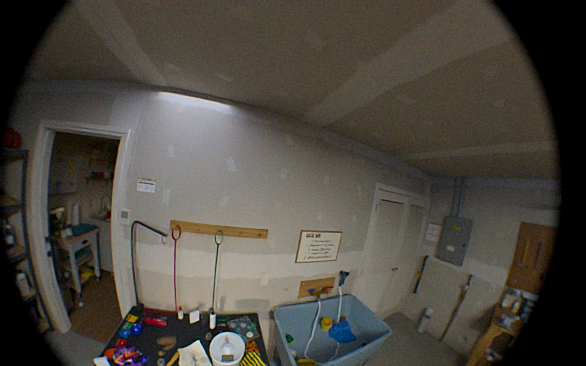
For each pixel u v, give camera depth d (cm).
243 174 100.1
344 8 28.6
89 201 148.2
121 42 38.7
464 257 124.8
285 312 104.4
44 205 54.3
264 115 102.9
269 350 112.5
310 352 84.1
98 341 62.2
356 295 143.4
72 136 105.3
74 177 117.6
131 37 37.7
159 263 83.5
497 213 96.7
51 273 52.6
